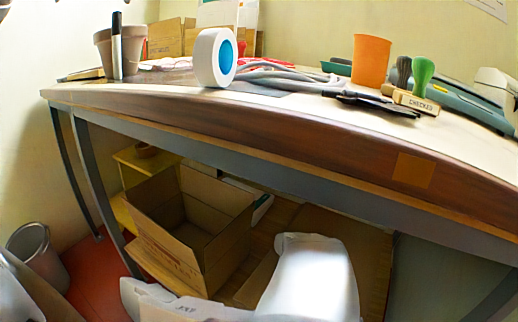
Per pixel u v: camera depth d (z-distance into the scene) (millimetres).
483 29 326
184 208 820
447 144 113
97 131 927
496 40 307
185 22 668
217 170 1175
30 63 492
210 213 736
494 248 101
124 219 863
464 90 316
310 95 192
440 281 315
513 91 220
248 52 726
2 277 65
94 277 774
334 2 595
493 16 268
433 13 425
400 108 153
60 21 531
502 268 139
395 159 106
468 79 452
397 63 237
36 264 501
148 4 884
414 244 567
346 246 671
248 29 684
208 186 691
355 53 339
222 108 152
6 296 56
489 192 76
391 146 105
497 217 75
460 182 87
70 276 735
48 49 544
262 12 740
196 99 162
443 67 495
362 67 334
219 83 184
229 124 155
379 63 315
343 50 668
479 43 364
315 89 193
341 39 652
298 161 153
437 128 150
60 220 817
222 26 595
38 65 532
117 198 982
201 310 81
